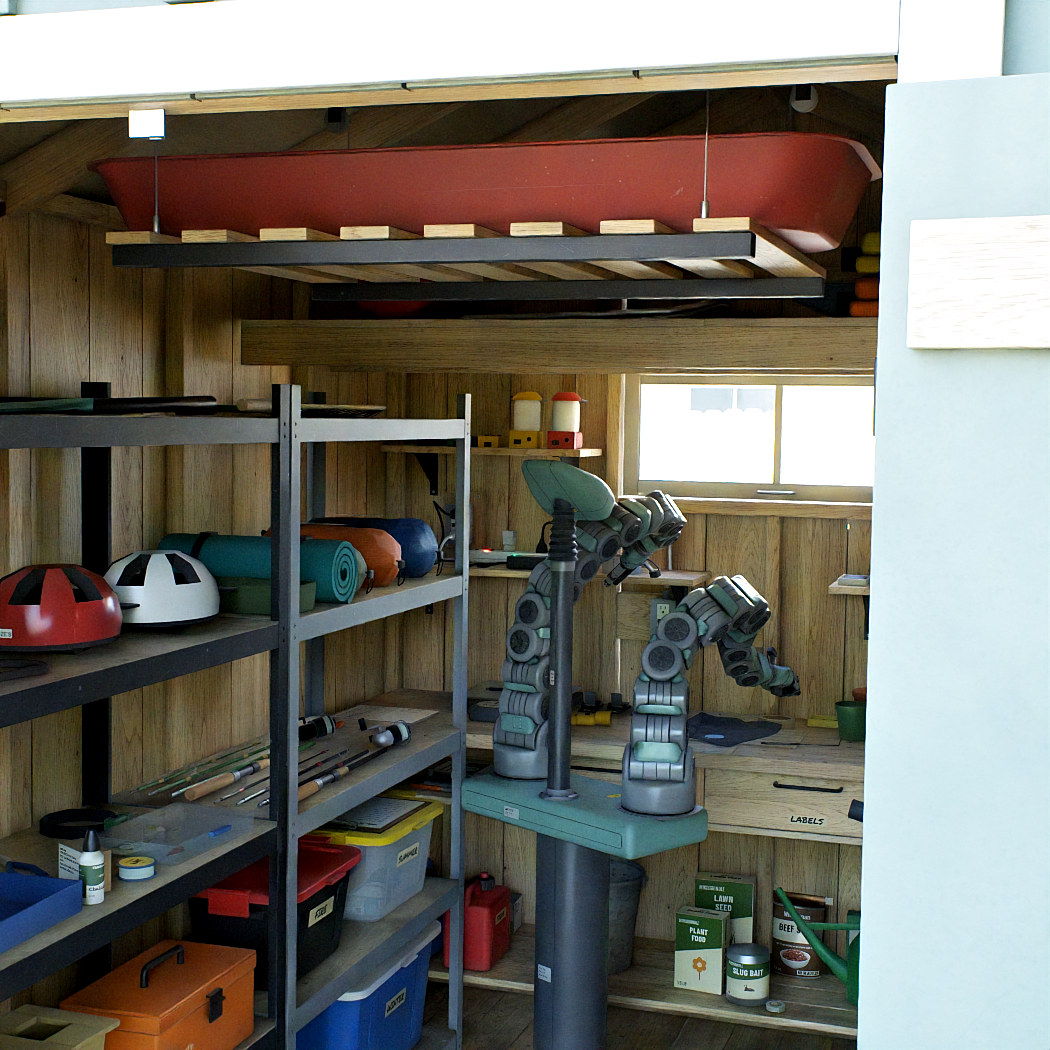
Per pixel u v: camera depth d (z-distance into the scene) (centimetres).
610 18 124.0
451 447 443.9
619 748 398.2
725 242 192.8
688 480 449.4
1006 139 110.3
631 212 204.8
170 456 356.1
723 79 126.6
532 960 433.5
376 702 452.4
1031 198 109.9
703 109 439.1
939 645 114.1
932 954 115.5
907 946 116.2
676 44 122.5
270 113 319.6
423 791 426.0
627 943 426.0
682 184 201.3
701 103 434.9
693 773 345.6
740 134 195.2
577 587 373.0
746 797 394.1
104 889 264.9
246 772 347.9
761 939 446.8
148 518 350.8
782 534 442.7
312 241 210.1
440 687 478.2
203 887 282.1
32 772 314.1
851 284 375.8
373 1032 371.2
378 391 468.0
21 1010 262.2
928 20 116.5
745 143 196.8
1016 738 112.3
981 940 114.1
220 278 377.2
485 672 473.3
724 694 450.8
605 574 431.0
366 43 130.5
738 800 394.7
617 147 201.8
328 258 209.4
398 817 384.7
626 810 344.5
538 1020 359.9
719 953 409.6
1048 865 111.9
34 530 311.7
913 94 112.7
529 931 457.7
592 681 463.0
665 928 460.4
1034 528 111.0
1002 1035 113.9
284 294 408.8
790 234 207.7
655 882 460.5
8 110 145.7
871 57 119.7
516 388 465.0
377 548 365.9
